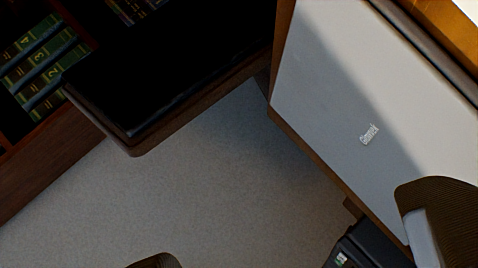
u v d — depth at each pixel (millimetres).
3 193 1727
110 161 1953
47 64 1762
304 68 609
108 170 1944
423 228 56
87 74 1464
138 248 1871
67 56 1737
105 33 2056
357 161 668
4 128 1873
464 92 434
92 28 2063
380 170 634
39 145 1679
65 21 1762
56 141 1734
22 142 1626
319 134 704
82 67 1502
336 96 595
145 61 1404
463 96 432
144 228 1889
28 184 1801
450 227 50
